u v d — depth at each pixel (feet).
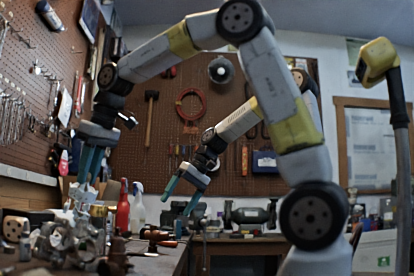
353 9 8.249
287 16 9.008
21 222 2.854
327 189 1.709
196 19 2.227
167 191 3.549
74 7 5.701
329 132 9.029
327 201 1.696
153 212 8.501
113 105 2.577
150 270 2.396
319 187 1.727
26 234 2.102
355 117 9.179
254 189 8.581
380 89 9.358
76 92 6.243
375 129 9.103
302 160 1.817
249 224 7.142
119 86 2.571
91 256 2.252
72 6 5.598
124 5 8.668
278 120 1.919
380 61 2.225
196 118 8.778
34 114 4.532
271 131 1.942
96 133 2.523
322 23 9.184
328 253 1.676
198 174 3.700
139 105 8.995
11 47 3.710
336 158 8.862
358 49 9.652
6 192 3.724
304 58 9.445
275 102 1.935
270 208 7.444
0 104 3.572
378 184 8.730
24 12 3.911
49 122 5.076
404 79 9.461
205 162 3.710
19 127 4.090
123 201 4.945
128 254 3.066
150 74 2.534
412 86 9.413
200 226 5.547
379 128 9.112
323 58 9.549
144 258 2.972
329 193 1.696
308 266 1.670
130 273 2.199
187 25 2.251
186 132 8.907
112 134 2.695
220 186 8.593
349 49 9.641
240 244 6.591
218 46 2.312
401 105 2.267
